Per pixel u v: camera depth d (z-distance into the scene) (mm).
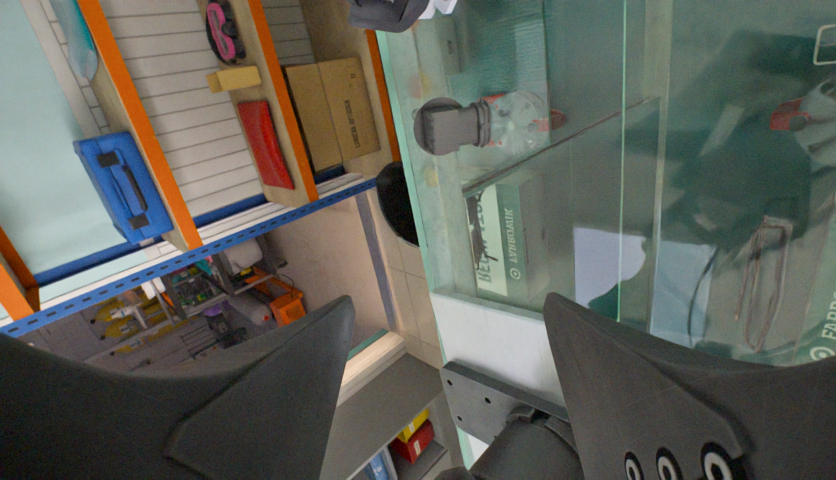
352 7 177
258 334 5261
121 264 1374
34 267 1211
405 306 2281
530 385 276
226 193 1585
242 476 72
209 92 1478
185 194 1482
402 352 2476
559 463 237
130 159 1072
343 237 2456
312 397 106
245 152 1609
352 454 1883
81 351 5339
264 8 1562
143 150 1047
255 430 77
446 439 2388
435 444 2340
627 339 87
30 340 4936
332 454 1901
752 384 50
